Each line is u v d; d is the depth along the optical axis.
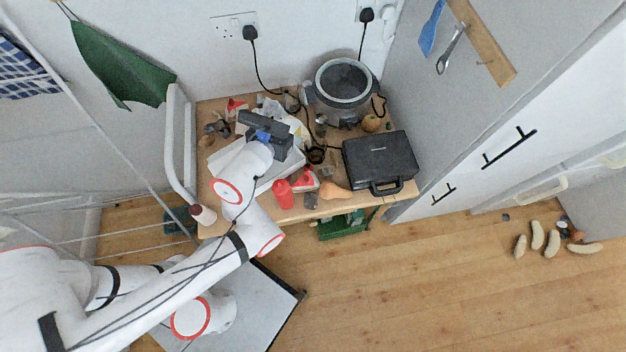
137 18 0.752
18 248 0.428
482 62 0.528
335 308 1.439
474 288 1.469
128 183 1.611
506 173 0.919
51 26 0.727
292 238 1.597
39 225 1.293
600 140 0.779
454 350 1.352
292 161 0.967
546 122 0.577
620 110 0.597
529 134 0.536
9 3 0.660
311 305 1.447
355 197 0.910
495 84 0.548
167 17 0.765
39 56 0.706
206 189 0.931
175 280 0.472
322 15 0.854
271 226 0.593
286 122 0.782
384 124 1.031
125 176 1.529
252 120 0.579
